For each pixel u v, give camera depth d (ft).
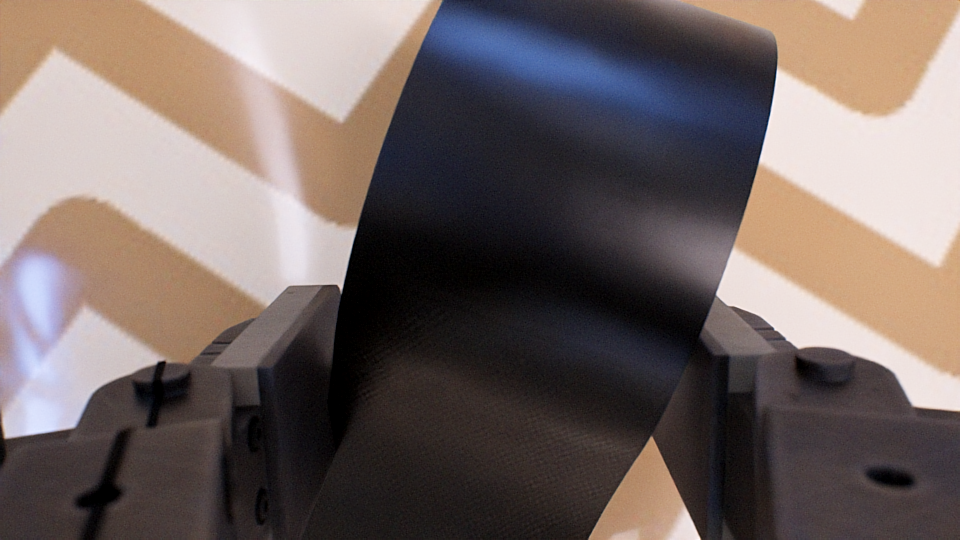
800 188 0.515
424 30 0.534
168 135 0.515
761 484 0.172
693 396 0.286
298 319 0.310
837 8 0.543
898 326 0.496
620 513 0.469
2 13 0.531
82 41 0.528
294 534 0.280
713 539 0.273
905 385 0.488
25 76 0.522
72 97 0.519
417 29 0.534
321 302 0.334
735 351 0.261
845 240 0.508
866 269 0.504
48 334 0.486
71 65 0.524
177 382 0.228
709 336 0.277
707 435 0.268
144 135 0.515
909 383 0.489
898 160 0.520
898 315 0.498
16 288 0.492
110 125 0.516
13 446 0.234
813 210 0.511
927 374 0.490
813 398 0.213
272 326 0.302
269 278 0.496
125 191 0.506
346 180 0.510
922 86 0.531
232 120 0.518
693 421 0.287
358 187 0.510
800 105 0.527
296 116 0.519
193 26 0.532
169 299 0.492
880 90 0.530
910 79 0.532
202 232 0.501
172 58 0.526
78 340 0.486
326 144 0.515
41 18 0.531
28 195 0.505
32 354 0.483
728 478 0.263
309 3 0.537
